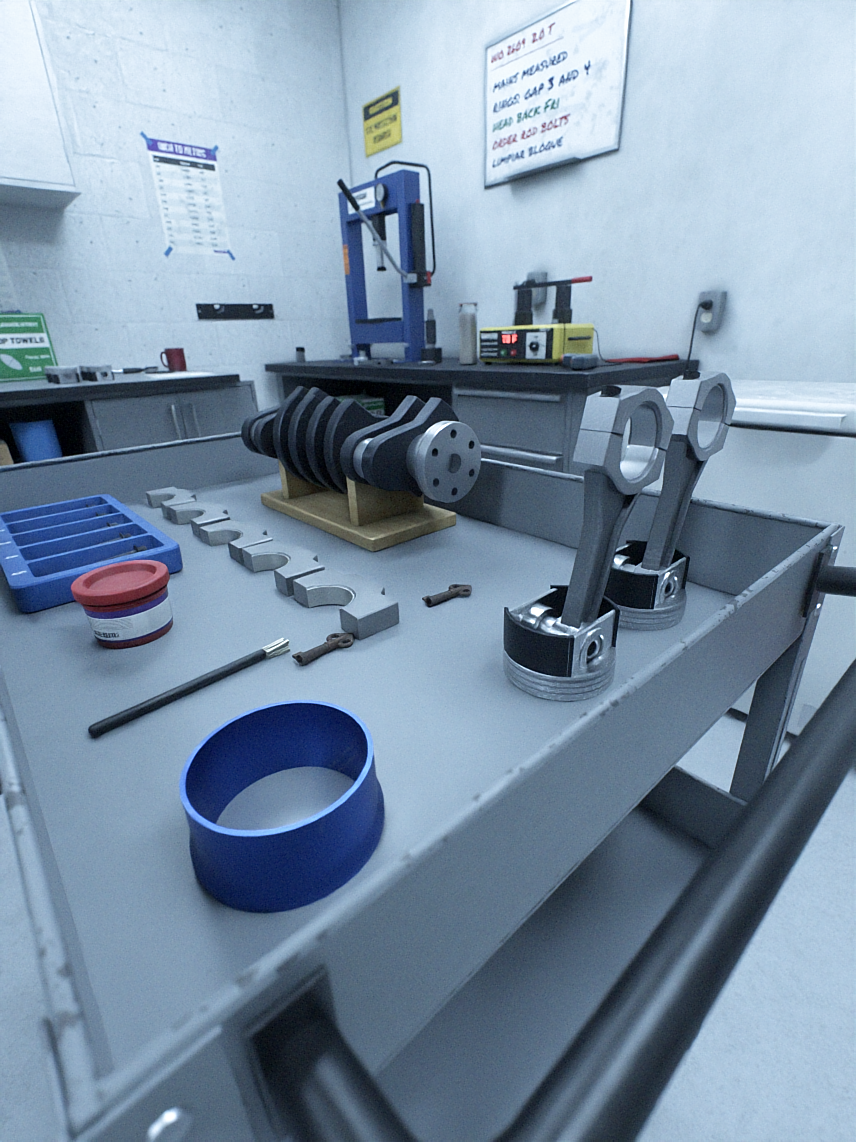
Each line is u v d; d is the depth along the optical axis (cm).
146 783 32.2
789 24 146.5
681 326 188.8
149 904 25.2
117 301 238.3
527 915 24.2
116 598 44.2
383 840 28.0
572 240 209.0
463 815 18.7
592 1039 13.5
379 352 314.5
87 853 27.9
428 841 17.8
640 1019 13.8
